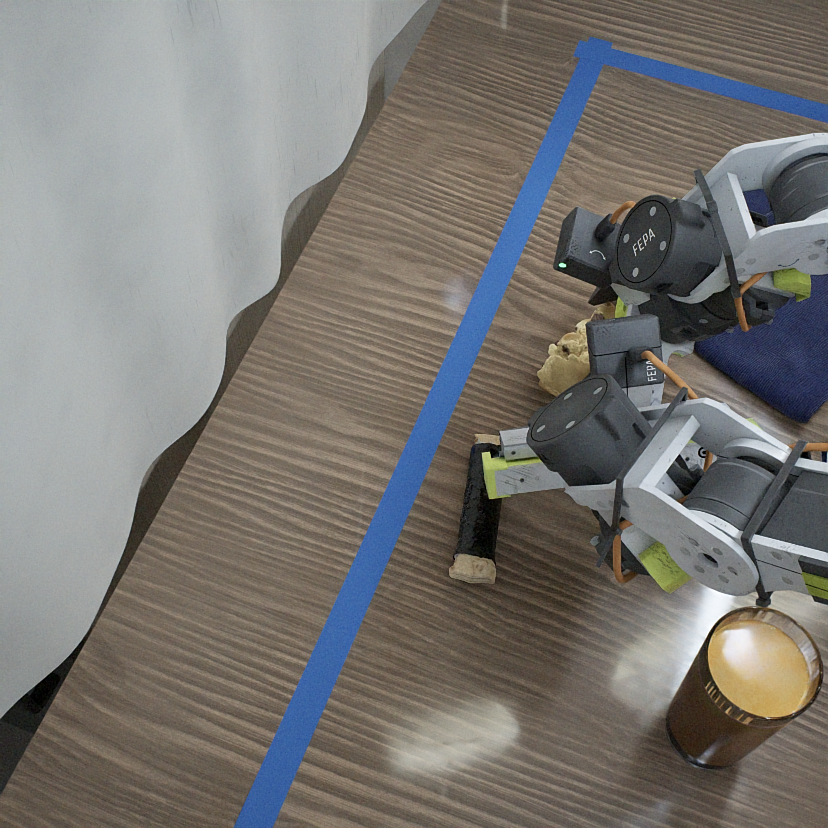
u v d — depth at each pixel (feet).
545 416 2.200
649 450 2.092
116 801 2.501
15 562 2.263
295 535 2.833
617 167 3.472
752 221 2.493
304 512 2.865
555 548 2.824
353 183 3.425
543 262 3.282
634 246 2.425
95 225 2.228
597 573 2.792
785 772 2.553
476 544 2.743
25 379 2.083
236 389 3.048
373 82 3.921
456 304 3.201
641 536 2.159
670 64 3.703
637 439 2.107
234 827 2.476
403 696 2.629
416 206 3.382
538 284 3.241
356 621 2.720
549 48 3.735
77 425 2.362
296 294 3.211
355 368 3.087
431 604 2.745
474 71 3.675
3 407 2.032
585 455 2.073
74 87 1.979
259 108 2.765
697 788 2.533
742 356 3.077
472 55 3.713
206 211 2.761
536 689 2.642
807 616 2.742
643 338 2.280
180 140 2.436
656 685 2.651
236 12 2.453
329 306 3.192
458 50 3.724
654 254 2.360
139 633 2.698
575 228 2.548
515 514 2.870
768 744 2.584
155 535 2.828
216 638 2.694
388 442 2.972
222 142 2.665
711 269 2.379
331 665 2.664
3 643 2.406
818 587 1.819
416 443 2.970
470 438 2.981
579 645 2.698
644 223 2.406
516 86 3.643
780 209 2.335
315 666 2.662
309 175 3.375
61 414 2.269
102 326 2.423
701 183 2.356
